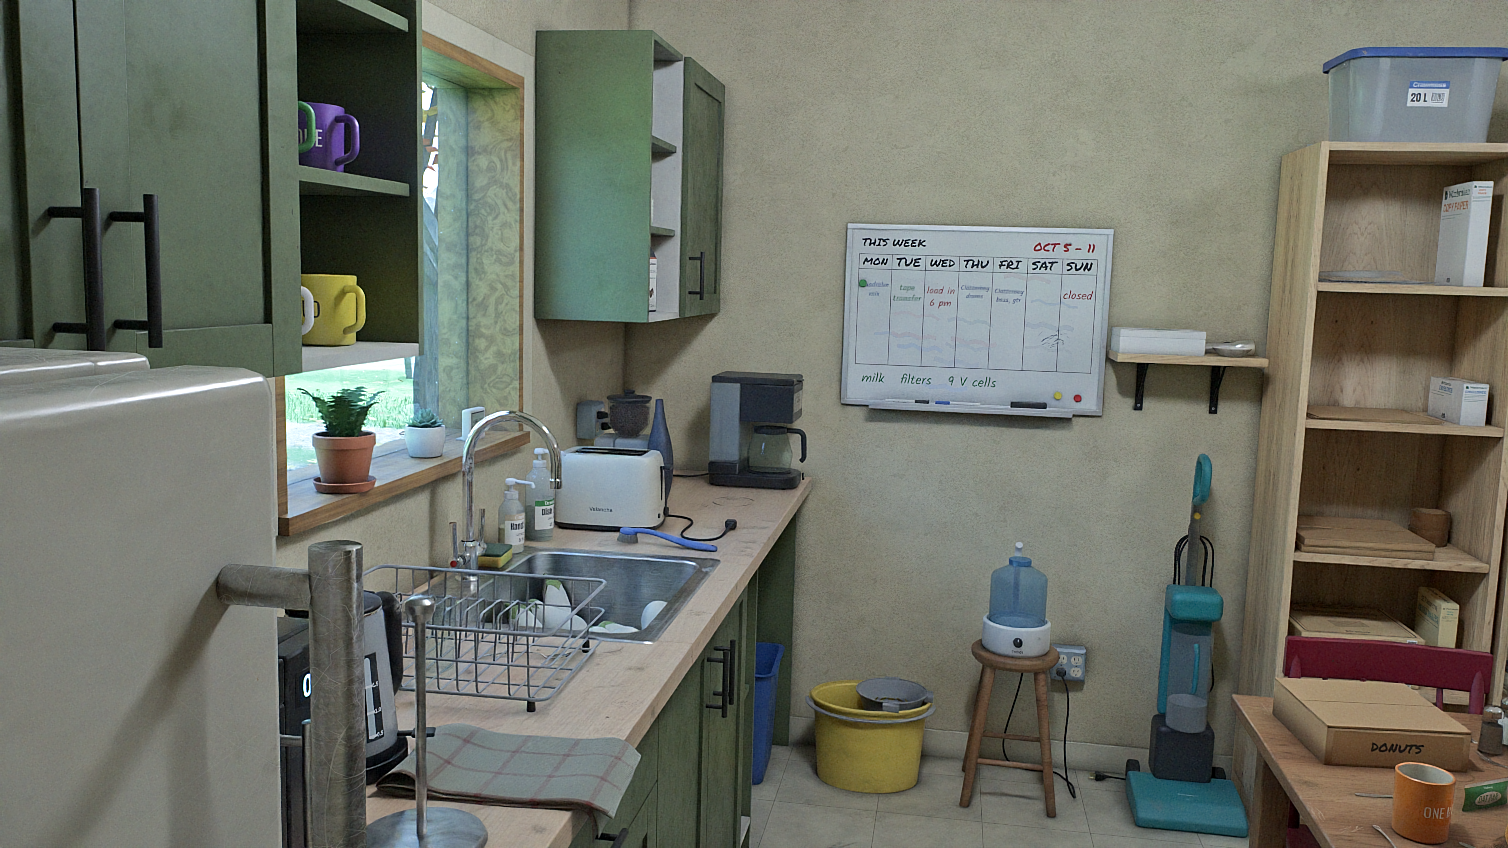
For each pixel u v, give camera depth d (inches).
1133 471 144.17
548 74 116.10
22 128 37.20
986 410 143.34
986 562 148.46
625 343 152.95
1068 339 143.17
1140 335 135.06
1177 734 138.44
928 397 146.79
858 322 147.15
